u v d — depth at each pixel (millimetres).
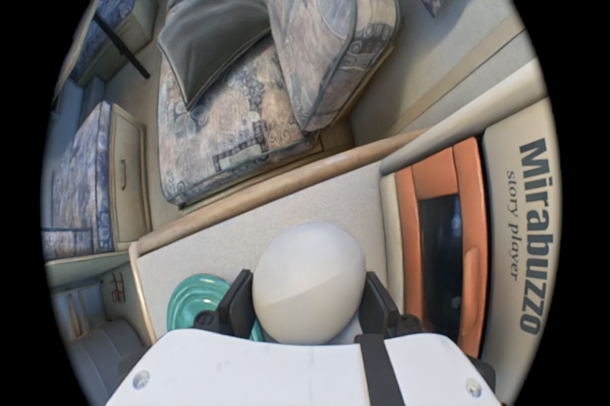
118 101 866
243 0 384
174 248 133
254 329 127
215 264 136
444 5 146
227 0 387
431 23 186
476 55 131
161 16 942
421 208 118
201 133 467
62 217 372
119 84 872
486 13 87
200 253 135
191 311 118
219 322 73
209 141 467
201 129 469
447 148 69
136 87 891
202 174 476
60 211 371
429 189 86
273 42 498
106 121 512
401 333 58
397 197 124
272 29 430
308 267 84
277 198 148
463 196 61
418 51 239
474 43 127
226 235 139
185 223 135
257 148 492
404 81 305
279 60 480
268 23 432
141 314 805
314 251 88
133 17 636
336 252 89
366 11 171
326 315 80
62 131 453
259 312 90
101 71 716
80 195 410
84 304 550
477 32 115
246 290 96
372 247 149
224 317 72
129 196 683
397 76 320
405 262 114
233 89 481
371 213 151
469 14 114
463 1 112
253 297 96
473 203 55
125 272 809
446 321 88
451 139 66
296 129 499
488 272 57
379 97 410
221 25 372
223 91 481
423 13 192
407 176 106
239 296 84
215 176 488
